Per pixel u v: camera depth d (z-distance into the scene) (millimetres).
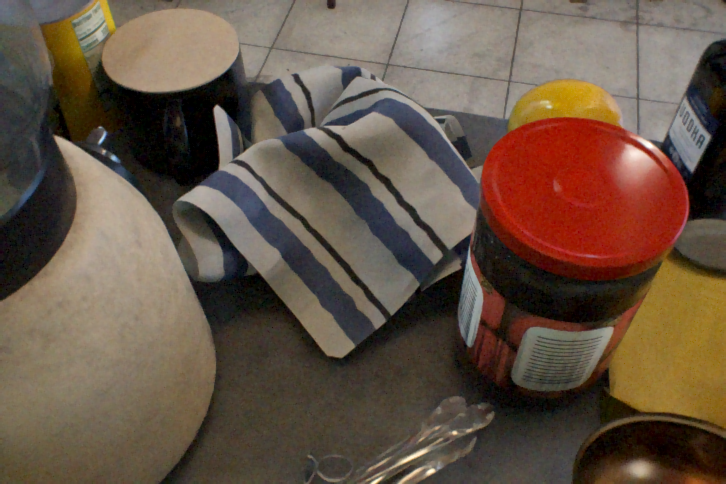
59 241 278
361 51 2004
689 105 456
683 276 452
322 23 2084
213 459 381
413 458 368
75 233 285
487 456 382
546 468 378
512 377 361
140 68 465
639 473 290
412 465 376
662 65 1960
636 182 307
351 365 415
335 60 1979
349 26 2075
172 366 334
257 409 399
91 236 287
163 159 496
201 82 456
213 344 403
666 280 450
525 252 289
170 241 345
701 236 471
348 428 392
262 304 441
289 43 2026
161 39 484
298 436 389
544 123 329
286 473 377
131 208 319
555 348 330
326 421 394
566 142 322
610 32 2052
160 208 490
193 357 358
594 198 302
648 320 431
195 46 479
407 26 2074
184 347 345
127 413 313
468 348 379
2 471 288
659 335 425
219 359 418
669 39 2030
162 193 498
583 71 1946
